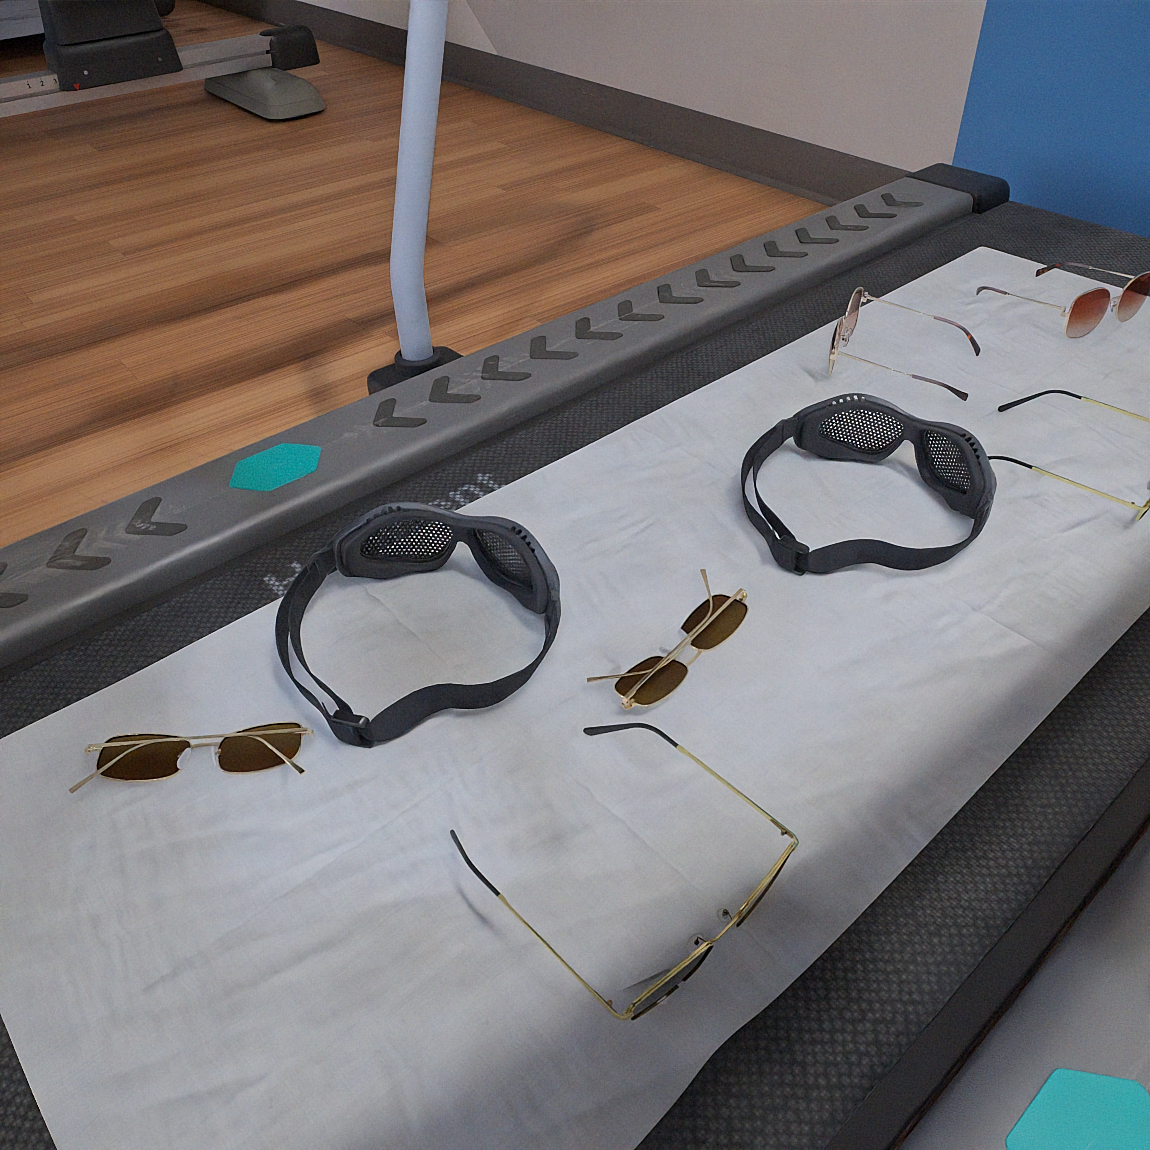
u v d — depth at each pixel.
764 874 0.526
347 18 3.029
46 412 1.334
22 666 0.672
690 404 0.915
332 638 0.679
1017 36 1.476
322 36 3.202
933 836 0.542
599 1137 0.426
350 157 2.196
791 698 0.625
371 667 0.656
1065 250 1.183
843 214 1.249
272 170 2.139
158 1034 0.466
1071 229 1.236
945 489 0.781
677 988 0.476
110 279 1.689
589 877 0.528
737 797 0.566
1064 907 0.512
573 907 0.514
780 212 1.859
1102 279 1.115
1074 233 1.225
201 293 1.631
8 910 0.520
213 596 0.718
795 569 0.717
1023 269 1.140
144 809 0.569
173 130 2.414
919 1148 0.407
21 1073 0.453
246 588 0.725
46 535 0.755
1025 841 0.539
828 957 0.490
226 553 0.759
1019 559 0.727
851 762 0.584
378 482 0.830
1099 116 1.432
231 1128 0.432
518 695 0.633
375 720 0.590
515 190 1.992
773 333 1.027
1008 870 0.525
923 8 1.574
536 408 0.919
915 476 0.815
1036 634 0.664
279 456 0.833
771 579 0.716
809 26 1.755
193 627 0.693
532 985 0.481
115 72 2.286
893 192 1.309
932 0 1.556
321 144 2.282
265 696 0.638
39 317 1.575
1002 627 0.670
